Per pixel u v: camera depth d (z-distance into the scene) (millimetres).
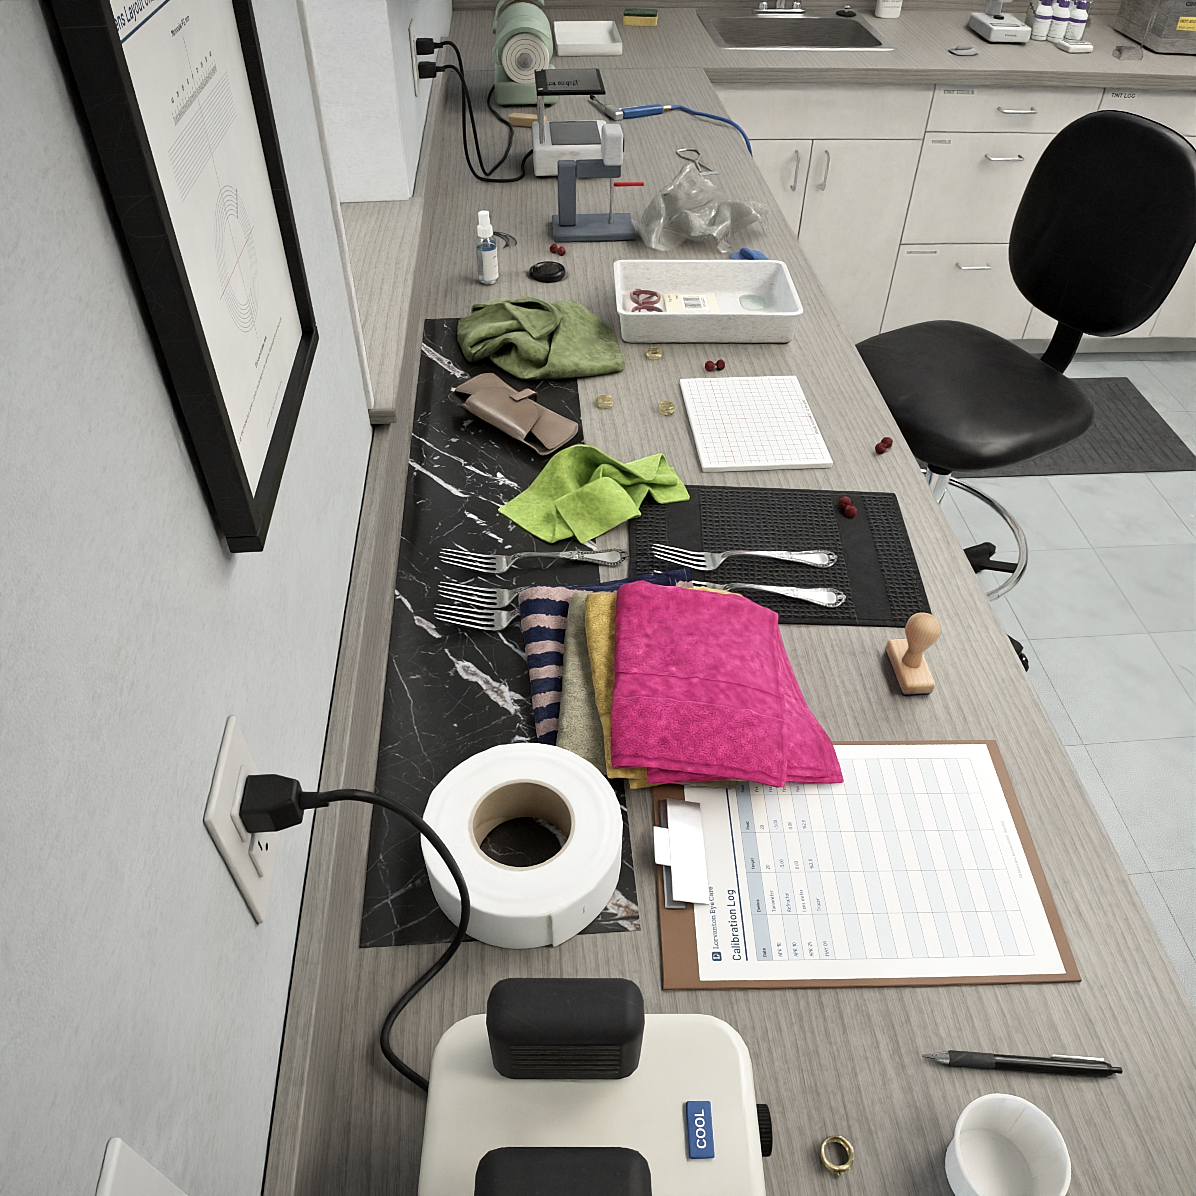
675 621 881
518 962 713
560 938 714
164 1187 391
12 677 312
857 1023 681
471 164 1863
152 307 427
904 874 764
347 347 939
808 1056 665
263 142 592
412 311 1328
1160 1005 688
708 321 1336
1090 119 1667
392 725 871
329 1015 644
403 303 1219
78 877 349
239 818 517
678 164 1871
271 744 614
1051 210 1765
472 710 885
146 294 422
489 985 700
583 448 1105
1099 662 2154
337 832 703
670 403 1242
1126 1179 604
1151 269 1635
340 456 883
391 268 1291
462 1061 546
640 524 1074
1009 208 2696
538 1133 519
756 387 1270
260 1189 532
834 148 2544
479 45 2490
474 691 901
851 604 986
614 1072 523
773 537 1060
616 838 729
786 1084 651
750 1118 527
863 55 2466
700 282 1462
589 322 1353
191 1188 433
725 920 735
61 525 350
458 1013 685
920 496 1120
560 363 1274
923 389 1766
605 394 1269
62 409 354
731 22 2741
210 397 462
